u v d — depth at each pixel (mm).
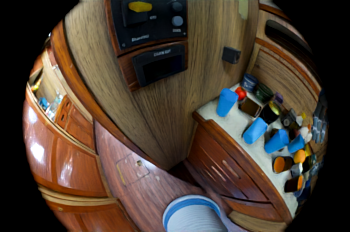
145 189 862
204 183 885
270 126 305
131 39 84
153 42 107
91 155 868
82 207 217
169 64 142
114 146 1182
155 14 69
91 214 241
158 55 119
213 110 371
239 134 300
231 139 256
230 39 198
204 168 655
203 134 408
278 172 164
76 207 163
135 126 230
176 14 81
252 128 255
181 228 290
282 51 158
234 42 218
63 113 559
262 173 176
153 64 125
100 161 1022
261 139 276
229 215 577
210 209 508
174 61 143
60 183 183
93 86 104
